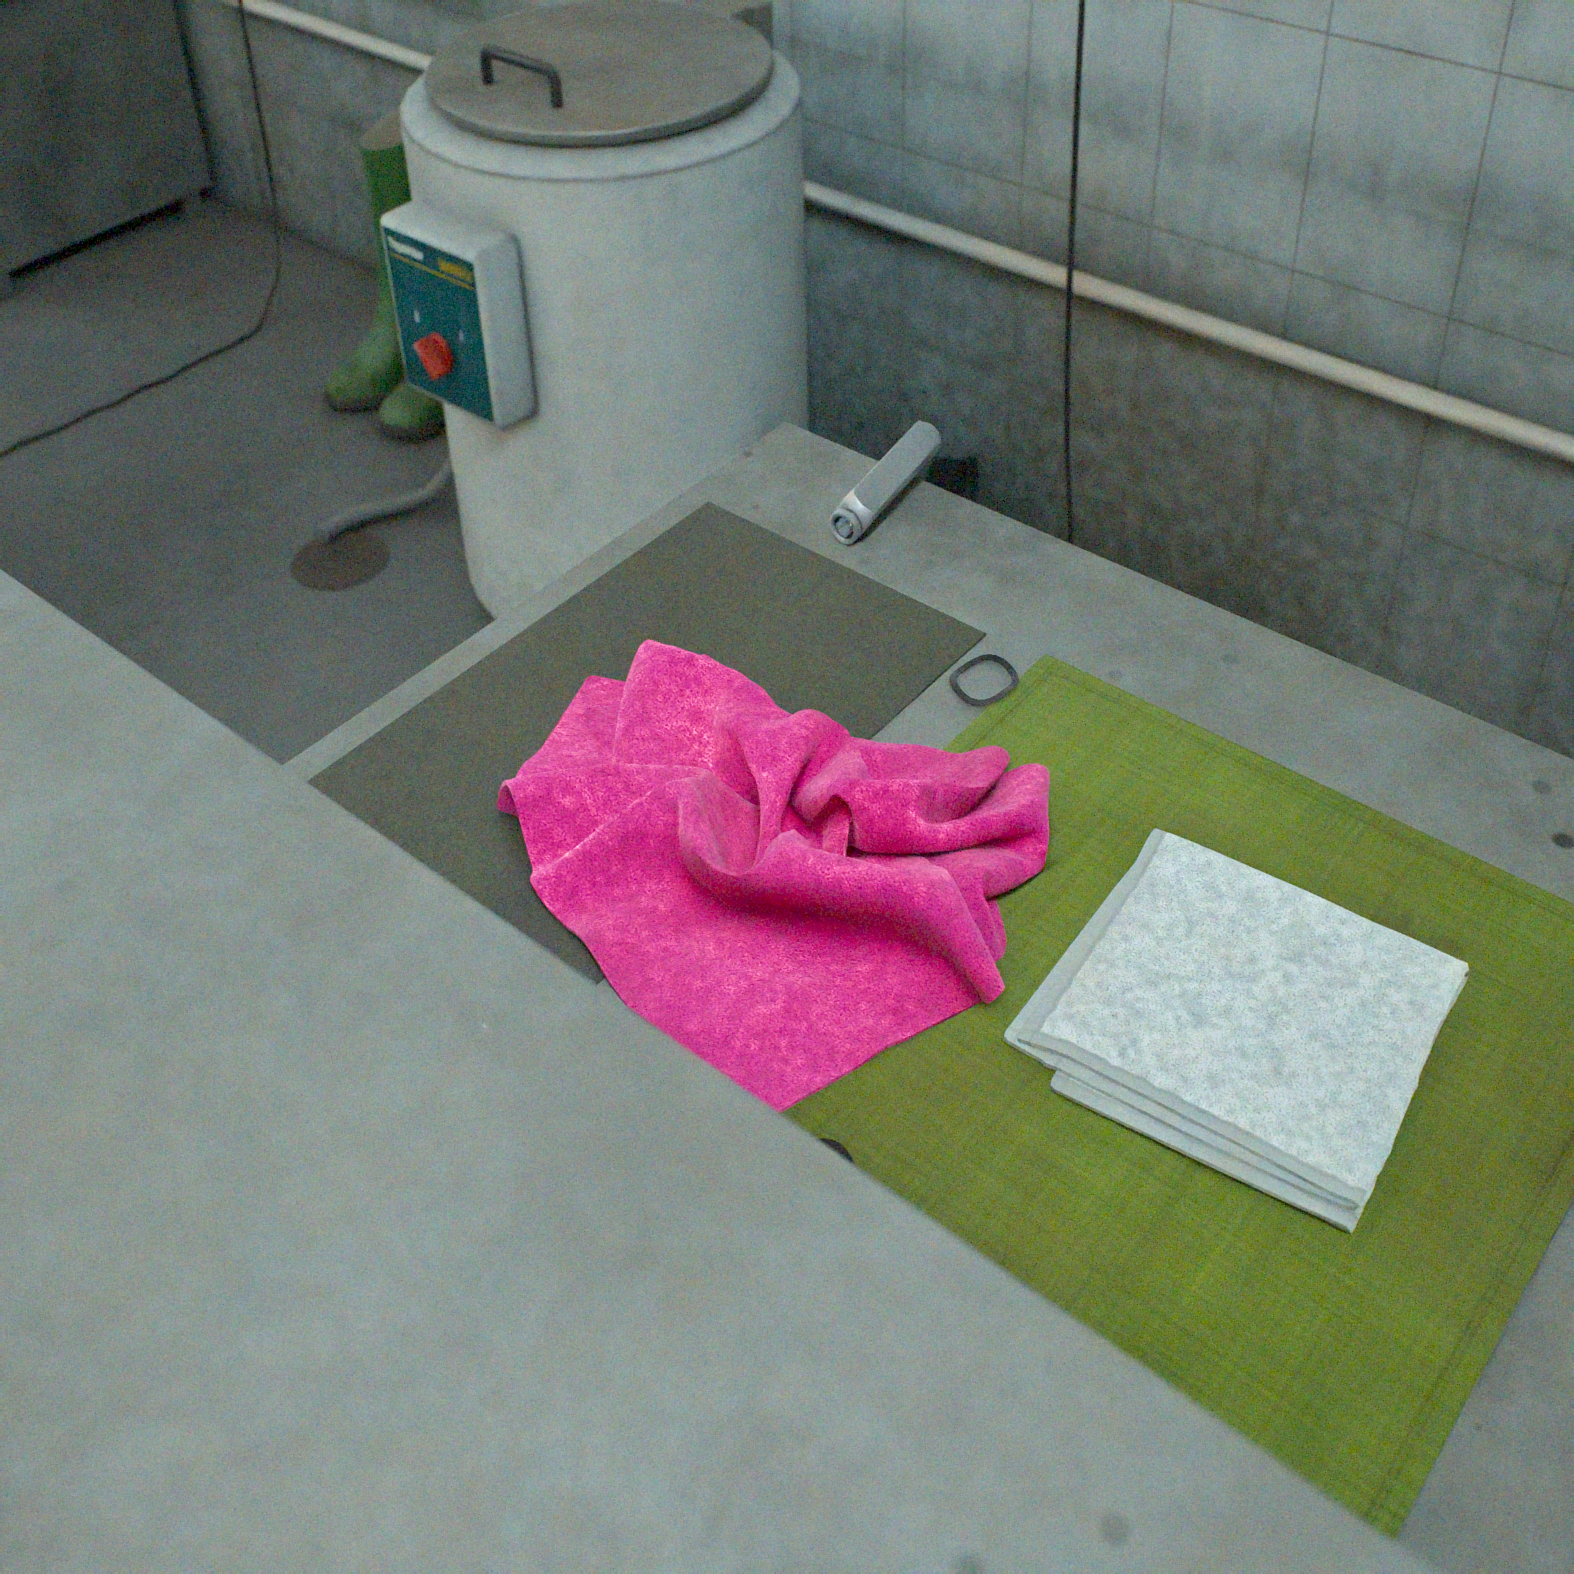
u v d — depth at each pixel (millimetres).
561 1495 375
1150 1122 713
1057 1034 744
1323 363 2081
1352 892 814
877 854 823
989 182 2329
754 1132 446
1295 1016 747
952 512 1067
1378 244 2011
